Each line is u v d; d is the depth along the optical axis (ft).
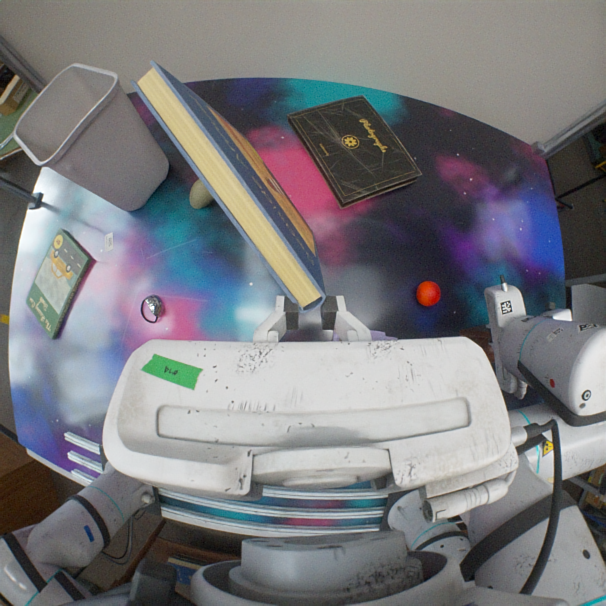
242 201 0.441
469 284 1.829
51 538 0.573
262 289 1.750
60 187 1.708
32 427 1.545
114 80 0.833
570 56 0.755
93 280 1.686
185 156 0.389
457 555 0.918
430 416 0.320
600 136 2.433
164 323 1.702
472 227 1.862
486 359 0.384
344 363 0.378
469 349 0.399
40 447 1.536
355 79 1.824
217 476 0.221
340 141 1.726
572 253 4.894
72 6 0.573
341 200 1.732
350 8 1.076
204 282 1.734
